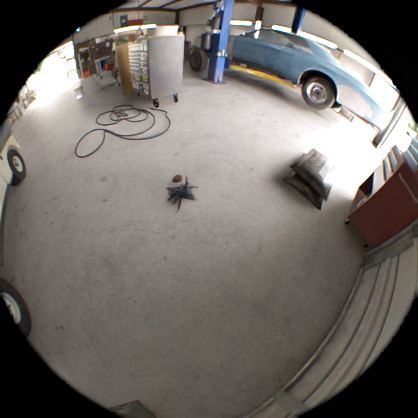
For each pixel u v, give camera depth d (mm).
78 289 705
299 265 936
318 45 1311
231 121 1792
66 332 529
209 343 666
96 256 838
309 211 1180
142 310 723
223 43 2025
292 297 822
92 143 1412
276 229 1064
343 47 1823
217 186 1210
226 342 673
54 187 1066
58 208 965
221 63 2445
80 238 878
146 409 346
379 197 730
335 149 1889
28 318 425
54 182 1096
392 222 672
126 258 864
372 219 839
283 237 1036
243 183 1253
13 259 632
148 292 781
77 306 647
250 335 699
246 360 614
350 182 1507
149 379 500
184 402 434
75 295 680
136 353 581
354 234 1106
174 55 1343
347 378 245
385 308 397
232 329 716
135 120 1676
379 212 764
